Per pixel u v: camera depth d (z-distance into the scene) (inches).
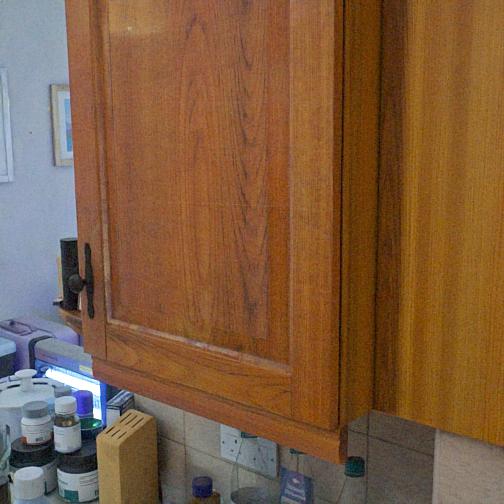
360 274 39.71
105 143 47.86
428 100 37.40
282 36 37.89
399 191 39.19
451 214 37.55
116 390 86.25
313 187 37.74
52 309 175.71
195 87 41.88
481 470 39.64
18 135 163.82
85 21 46.75
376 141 39.34
